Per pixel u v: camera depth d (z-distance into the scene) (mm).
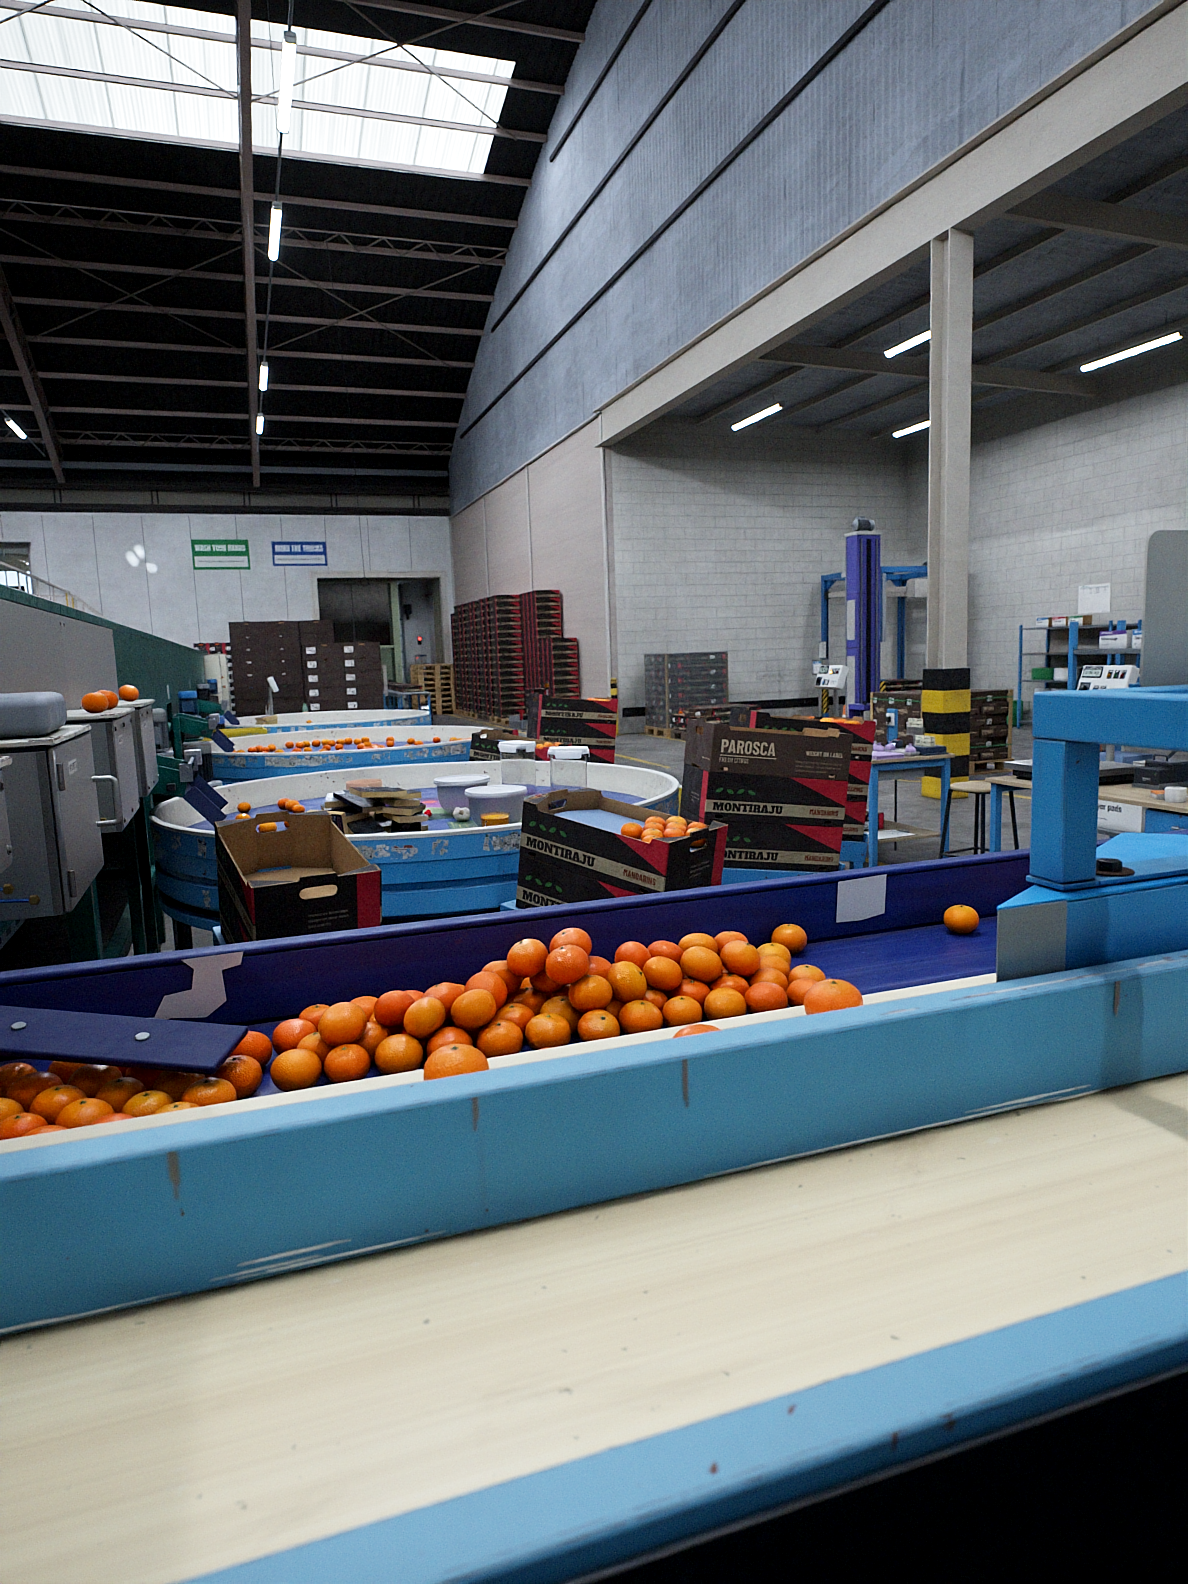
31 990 1302
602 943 1562
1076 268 11104
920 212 9081
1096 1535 391
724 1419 364
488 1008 1230
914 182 8987
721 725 3305
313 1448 486
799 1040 722
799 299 11059
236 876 2416
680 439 17604
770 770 3361
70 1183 569
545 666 19574
